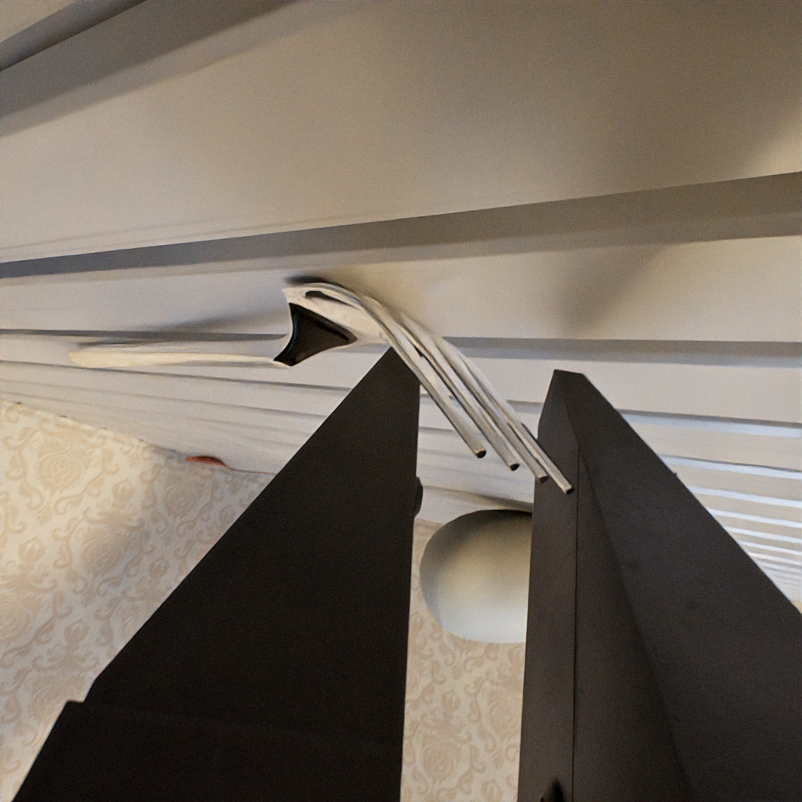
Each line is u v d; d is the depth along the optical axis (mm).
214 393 264
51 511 606
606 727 72
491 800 690
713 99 55
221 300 141
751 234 72
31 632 600
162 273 135
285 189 87
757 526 254
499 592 362
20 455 582
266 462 546
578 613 86
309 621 63
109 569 654
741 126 57
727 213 73
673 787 57
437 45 56
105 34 79
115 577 660
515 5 50
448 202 80
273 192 88
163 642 59
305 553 70
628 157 64
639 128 60
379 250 101
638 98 56
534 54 54
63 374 319
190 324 167
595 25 50
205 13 66
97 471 637
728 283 83
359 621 64
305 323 128
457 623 374
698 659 66
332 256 107
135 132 82
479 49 55
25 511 588
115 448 650
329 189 84
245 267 120
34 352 274
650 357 115
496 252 90
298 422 284
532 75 57
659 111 57
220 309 147
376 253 101
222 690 55
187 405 319
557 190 72
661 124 59
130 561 671
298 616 63
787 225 70
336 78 63
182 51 67
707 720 60
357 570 69
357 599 66
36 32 88
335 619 63
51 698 619
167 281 137
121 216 109
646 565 76
